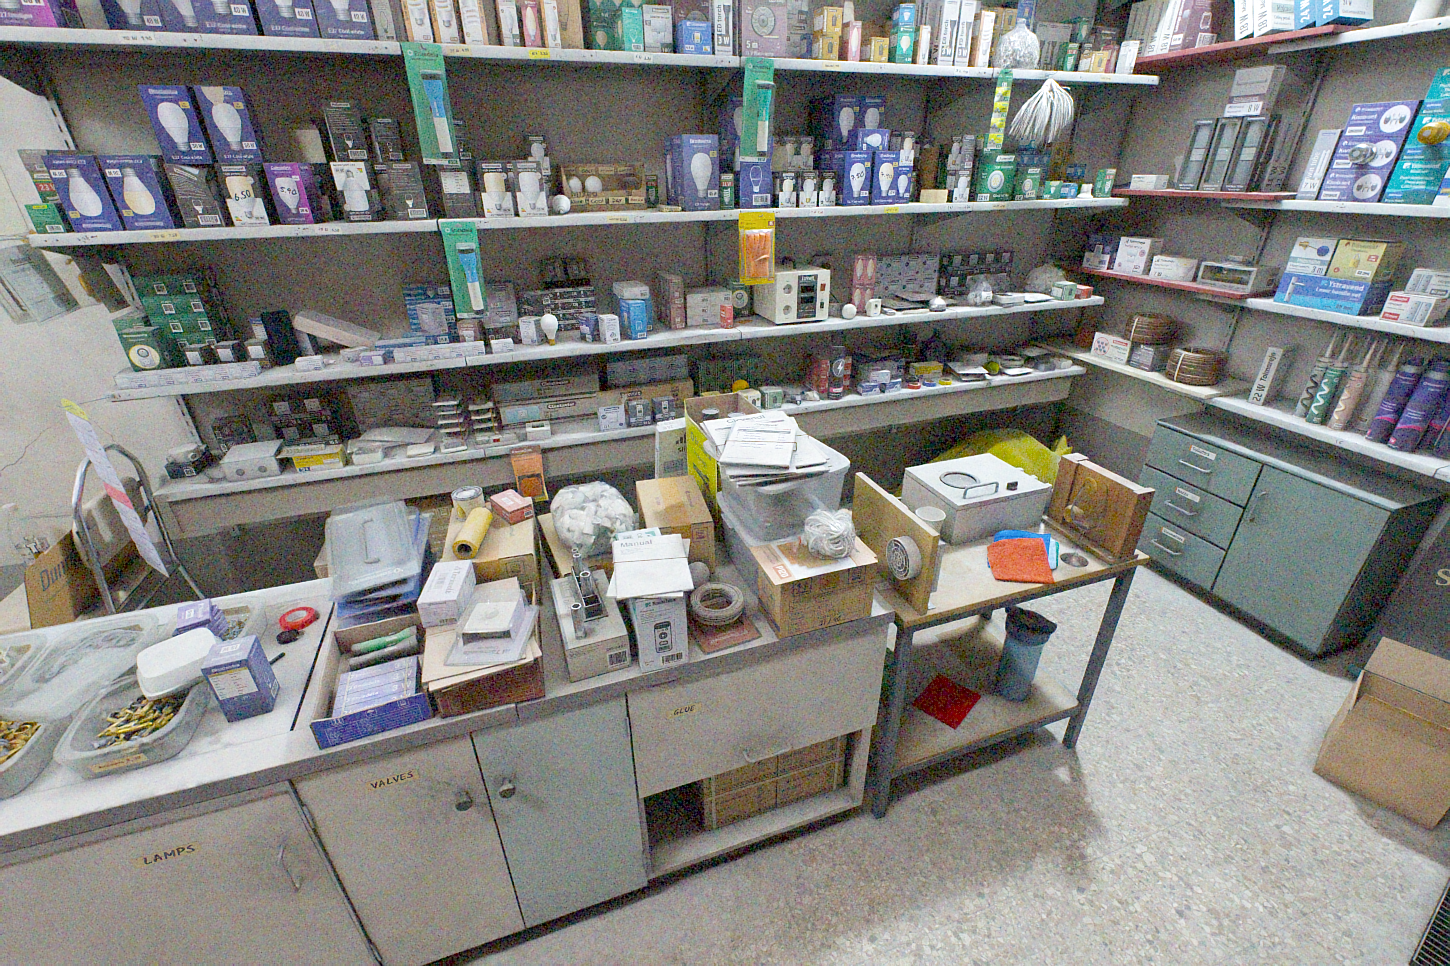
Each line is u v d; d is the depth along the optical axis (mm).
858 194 2360
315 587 1559
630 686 1290
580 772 1356
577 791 1378
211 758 1107
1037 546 1694
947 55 2256
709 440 1526
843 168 2313
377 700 1174
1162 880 1692
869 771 2007
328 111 1829
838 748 1750
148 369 1905
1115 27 2808
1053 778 1977
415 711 1164
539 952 1551
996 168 2513
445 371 2477
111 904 1106
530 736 1267
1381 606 2383
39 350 2032
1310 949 1538
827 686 1514
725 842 1697
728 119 2264
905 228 2881
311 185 1850
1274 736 2112
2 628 1950
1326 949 1538
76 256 1806
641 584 1235
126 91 1847
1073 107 2906
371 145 2033
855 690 1557
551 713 1259
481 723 1203
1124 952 1538
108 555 2037
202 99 1685
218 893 1172
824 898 1660
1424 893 1653
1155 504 2882
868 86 2557
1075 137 2955
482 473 2335
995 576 1642
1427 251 2131
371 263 2239
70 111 1826
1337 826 1823
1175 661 2435
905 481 1955
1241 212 2486
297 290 2199
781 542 1412
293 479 2106
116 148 1892
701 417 1858
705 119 2388
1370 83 2196
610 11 2037
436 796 1251
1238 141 2365
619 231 2473
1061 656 2466
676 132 2391
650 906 1646
